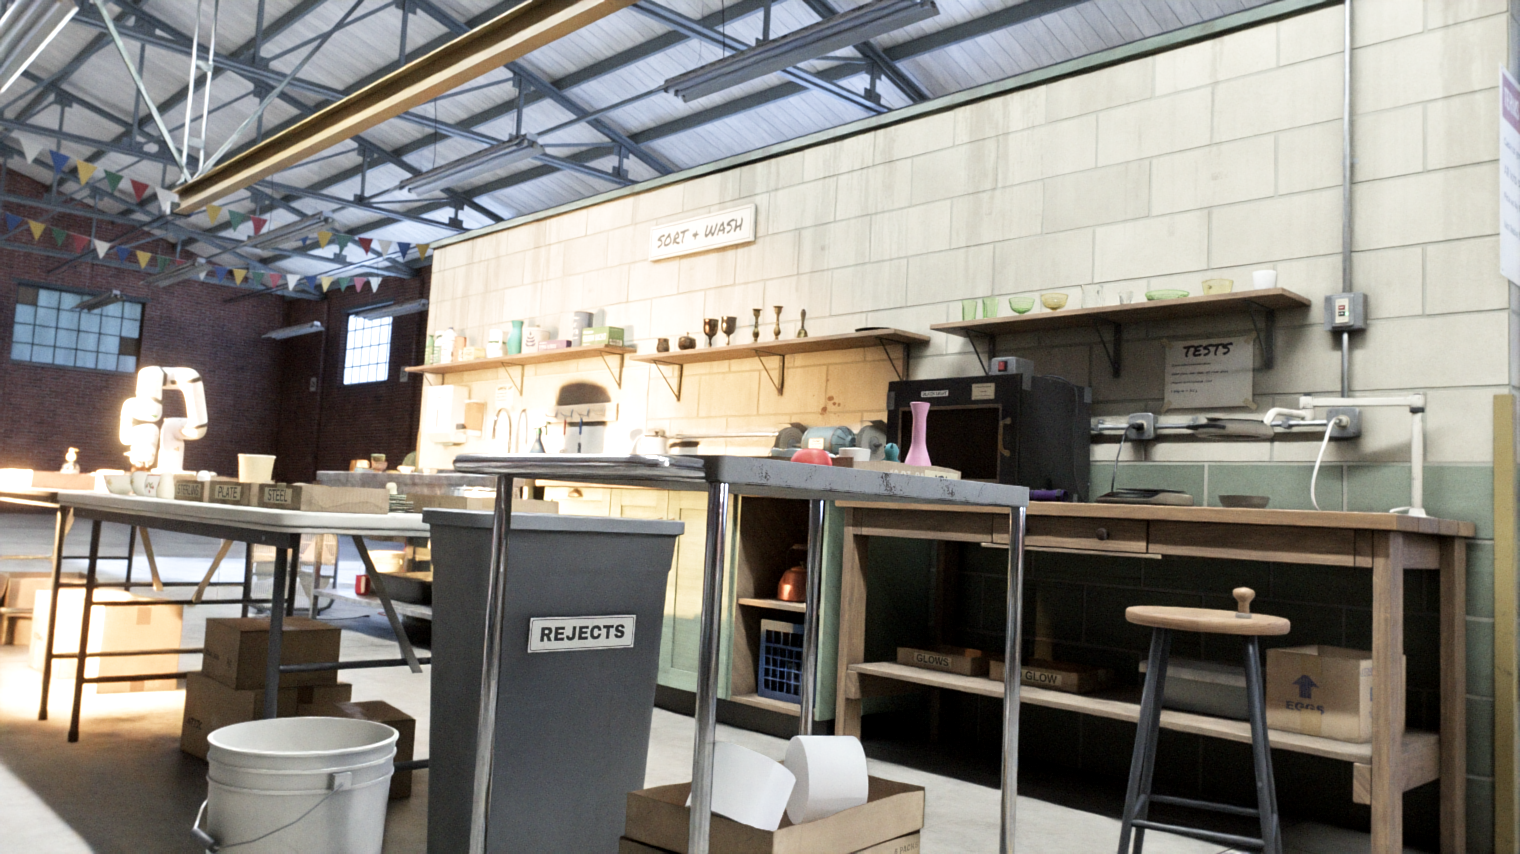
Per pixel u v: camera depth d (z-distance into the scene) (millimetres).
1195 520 2864
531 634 2127
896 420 3794
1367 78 3281
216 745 1800
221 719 3166
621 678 2280
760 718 4059
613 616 2259
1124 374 3743
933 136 4431
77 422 23663
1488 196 3028
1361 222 3253
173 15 15099
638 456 1285
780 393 4897
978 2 10843
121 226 24333
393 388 22486
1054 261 3979
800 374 4832
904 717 4259
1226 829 3046
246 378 26066
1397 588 2585
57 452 23397
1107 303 3814
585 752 2221
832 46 7558
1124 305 3522
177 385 4354
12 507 22825
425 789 3021
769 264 5040
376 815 1877
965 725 4059
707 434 5184
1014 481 3437
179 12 14980
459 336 6737
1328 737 2759
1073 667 3562
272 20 14564
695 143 14855
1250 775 3327
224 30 15141
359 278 21555
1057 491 3227
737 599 4147
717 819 1544
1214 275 3554
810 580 2128
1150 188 3744
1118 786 3495
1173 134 3701
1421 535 2839
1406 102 3199
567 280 6200
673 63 13174
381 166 17757
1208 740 3426
